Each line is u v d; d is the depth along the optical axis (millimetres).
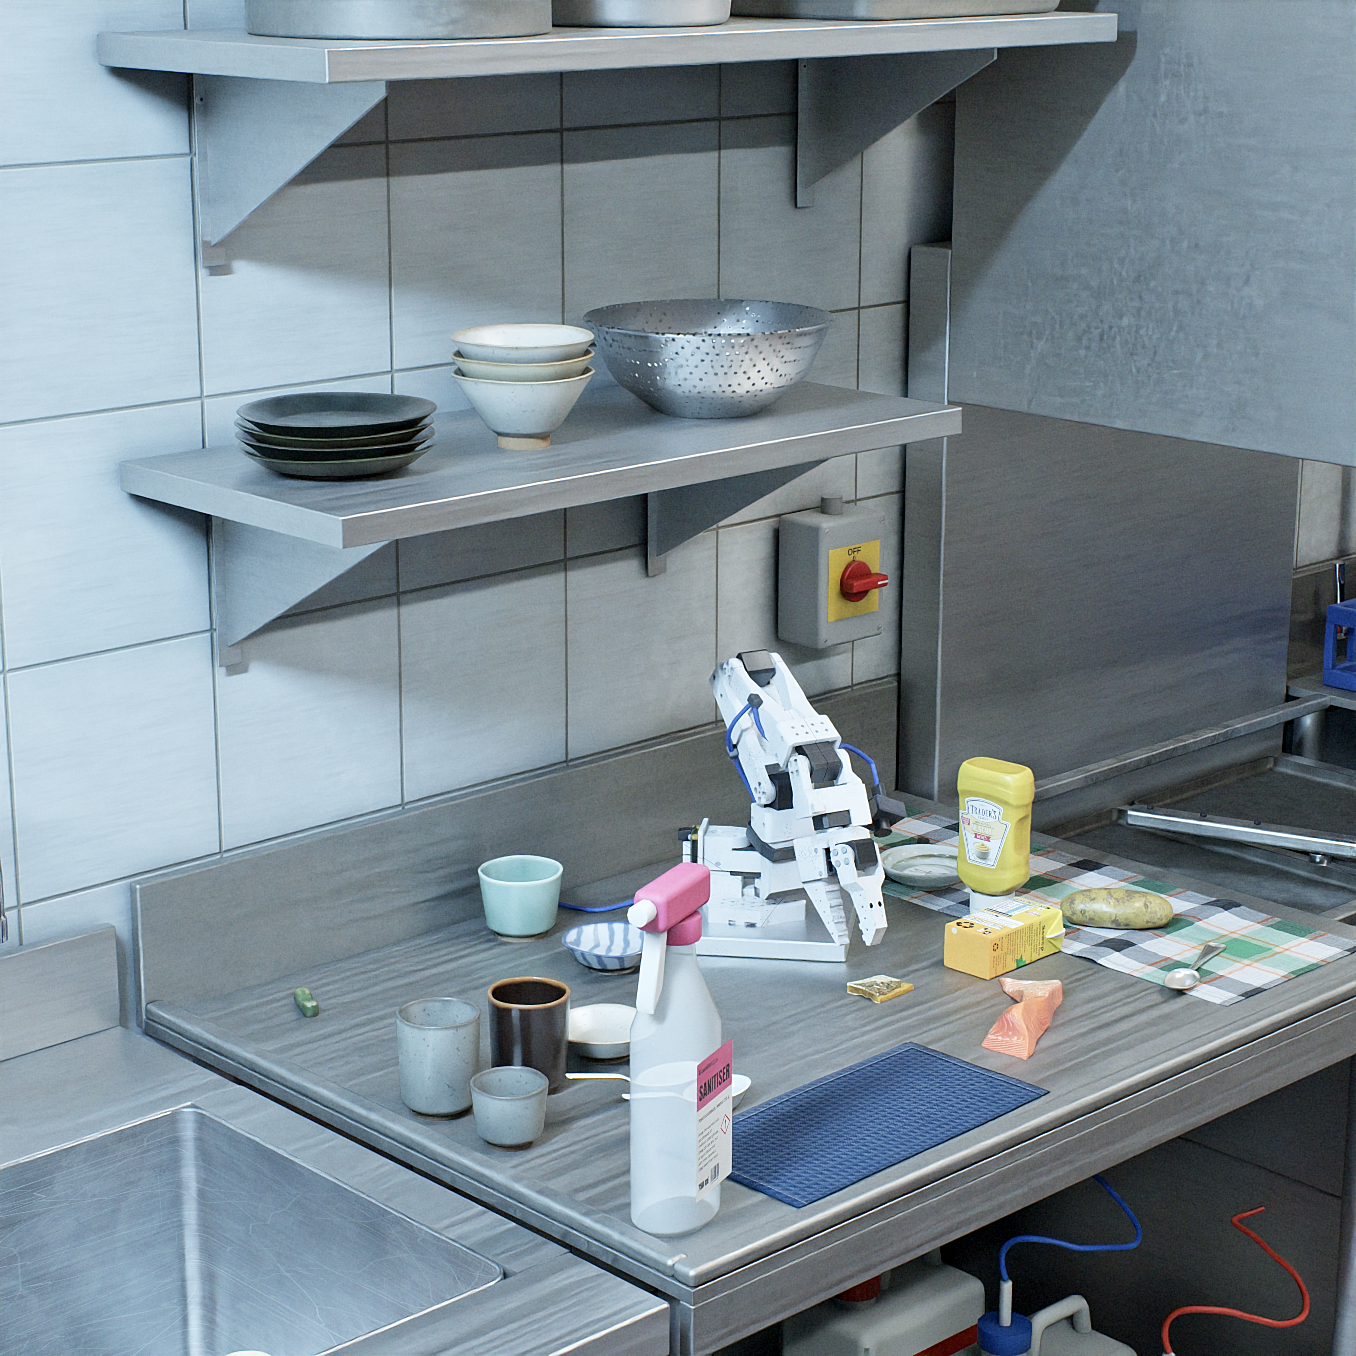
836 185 2867
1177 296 2704
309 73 2061
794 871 2610
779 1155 2179
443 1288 2063
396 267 2508
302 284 2443
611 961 2526
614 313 2620
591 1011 2406
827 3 2494
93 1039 2406
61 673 2352
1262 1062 2418
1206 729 3303
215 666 2457
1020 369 2859
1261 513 3367
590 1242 2048
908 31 2450
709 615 2860
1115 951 2594
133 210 2315
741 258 2796
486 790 2676
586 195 2643
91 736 2384
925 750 3053
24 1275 2199
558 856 2751
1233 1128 2838
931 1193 2138
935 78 2677
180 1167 2279
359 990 2513
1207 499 3288
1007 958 2550
